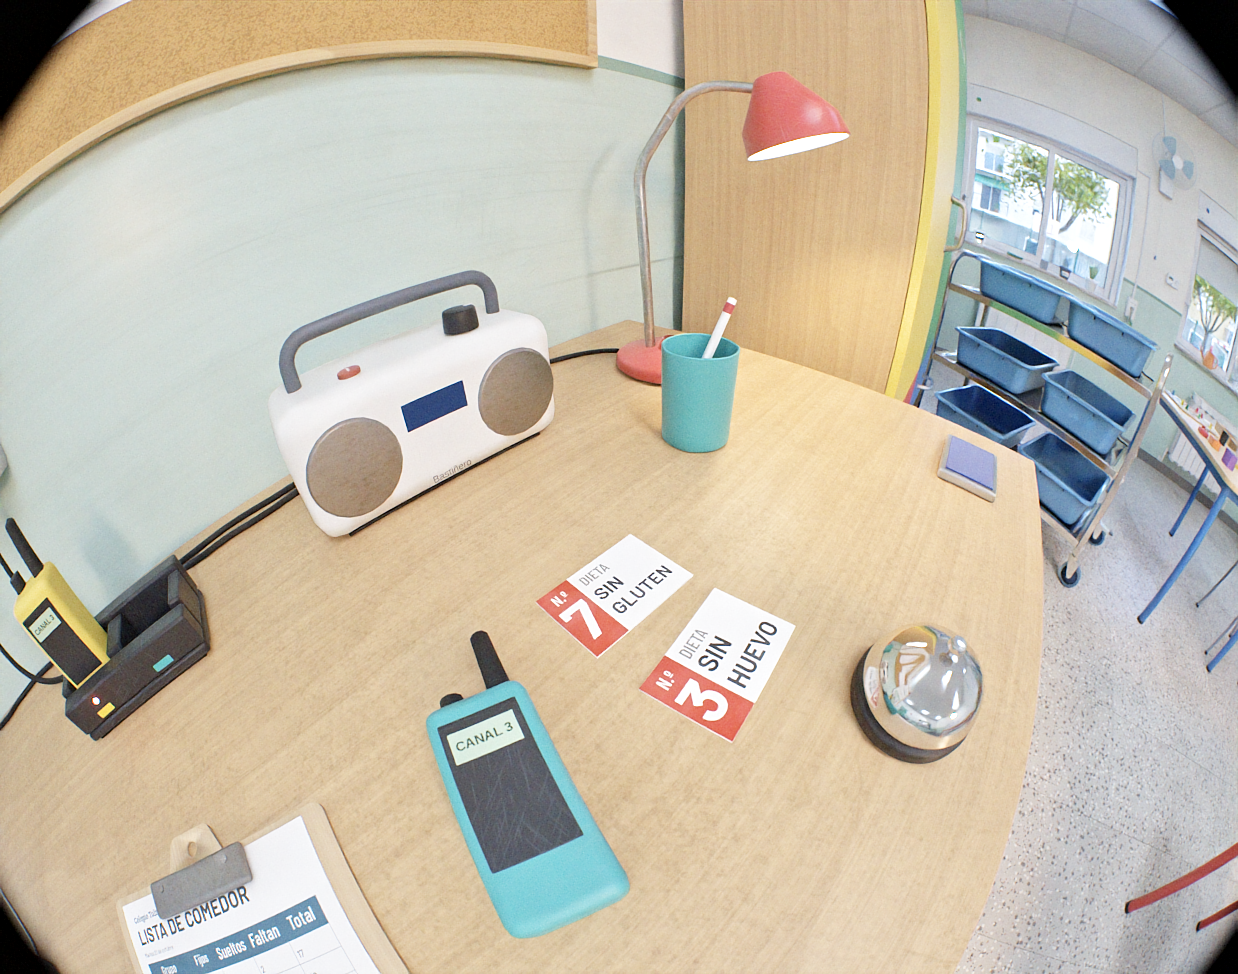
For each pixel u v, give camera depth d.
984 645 0.243
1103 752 0.653
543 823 0.155
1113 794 0.546
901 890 0.140
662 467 0.409
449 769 0.173
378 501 0.336
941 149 0.411
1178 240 0.903
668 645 0.266
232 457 0.368
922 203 0.453
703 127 0.588
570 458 0.423
